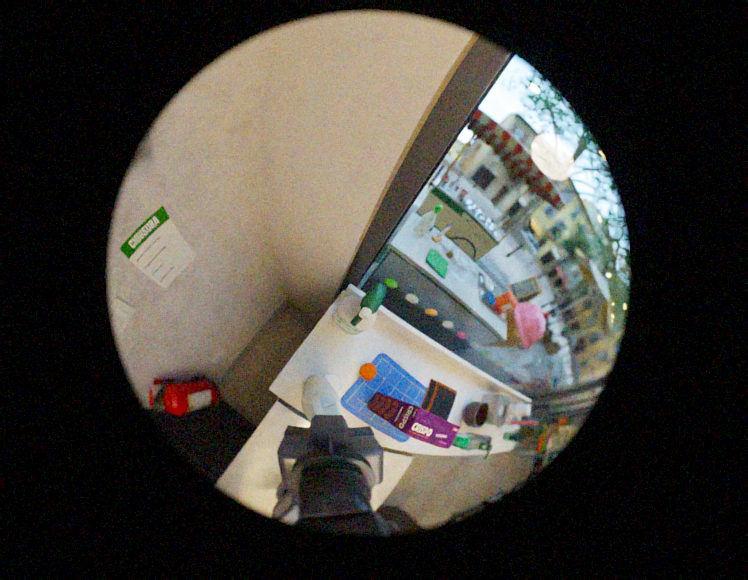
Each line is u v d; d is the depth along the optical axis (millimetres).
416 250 817
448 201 1784
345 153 215
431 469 688
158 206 99
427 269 771
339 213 320
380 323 508
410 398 393
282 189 349
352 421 310
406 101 118
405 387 410
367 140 184
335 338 430
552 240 10397
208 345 443
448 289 770
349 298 343
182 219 177
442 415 375
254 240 492
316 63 89
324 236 401
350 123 171
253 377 824
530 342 763
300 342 1129
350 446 79
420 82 89
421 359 485
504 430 363
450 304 835
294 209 384
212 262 340
